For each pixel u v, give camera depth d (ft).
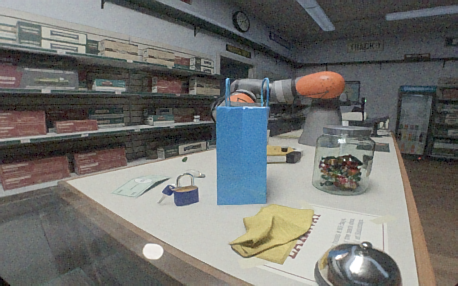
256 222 0.986
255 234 0.854
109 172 1.901
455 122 11.442
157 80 6.691
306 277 0.680
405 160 12.467
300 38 15.926
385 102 14.335
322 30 13.838
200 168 2.116
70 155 5.285
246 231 1.008
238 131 1.257
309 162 2.366
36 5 4.369
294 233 0.928
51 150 5.167
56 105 5.131
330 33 14.328
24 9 4.211
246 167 1.284
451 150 11.844
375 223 1.028
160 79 6.772
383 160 2.413
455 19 10.146
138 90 7.019
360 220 1.072
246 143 1.270
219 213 1.197
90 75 5.401
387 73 13.901
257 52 12.590
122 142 6.854
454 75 11.710
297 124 17.318
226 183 1.281
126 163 6.235
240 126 1.259
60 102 5.198
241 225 1.066
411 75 13.081
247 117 1.256
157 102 7.696
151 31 7.011
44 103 4.896
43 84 4.224
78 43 4.659
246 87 3.668
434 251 4.001
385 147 3.231
